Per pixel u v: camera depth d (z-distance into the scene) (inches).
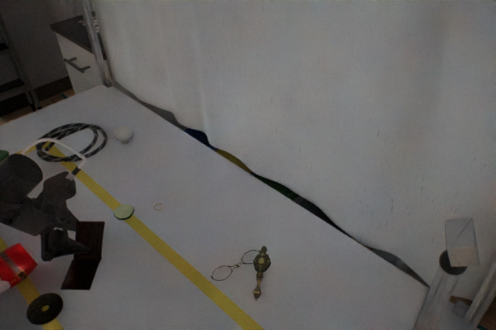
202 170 39.54
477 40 20.13
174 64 41.06
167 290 29.59
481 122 21.46
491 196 22.97
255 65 32.18
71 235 33.90
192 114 43.67
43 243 28.59
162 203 36.34
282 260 31.21
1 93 103.05
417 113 24.18
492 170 22.10
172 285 29.89
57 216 30.61
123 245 32.89
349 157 29.23
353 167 29.34
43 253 27.92
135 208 35.99
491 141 21.39
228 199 36.41
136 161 40.97
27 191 27.08
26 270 29.72
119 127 42.39
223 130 40.17
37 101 110.39
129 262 31.60
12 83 105.80
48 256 27.82
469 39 20.44
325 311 27.88
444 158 24.26
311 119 31.04
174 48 39.82
